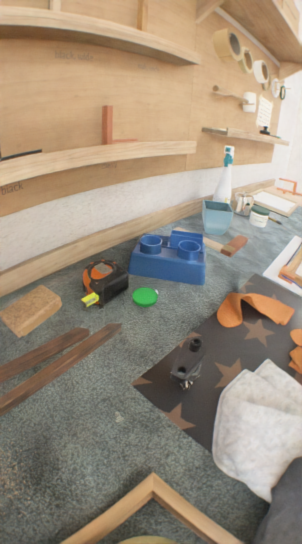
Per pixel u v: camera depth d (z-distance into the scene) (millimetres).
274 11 404
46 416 277
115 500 197
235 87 712
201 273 507
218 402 307
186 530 167
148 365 360
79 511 181
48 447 242
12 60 268
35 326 405
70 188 499
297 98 1263
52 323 418
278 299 492
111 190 606
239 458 217
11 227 457
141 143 474
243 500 191
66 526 164
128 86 454
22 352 359
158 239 533
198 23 451
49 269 529
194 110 637
